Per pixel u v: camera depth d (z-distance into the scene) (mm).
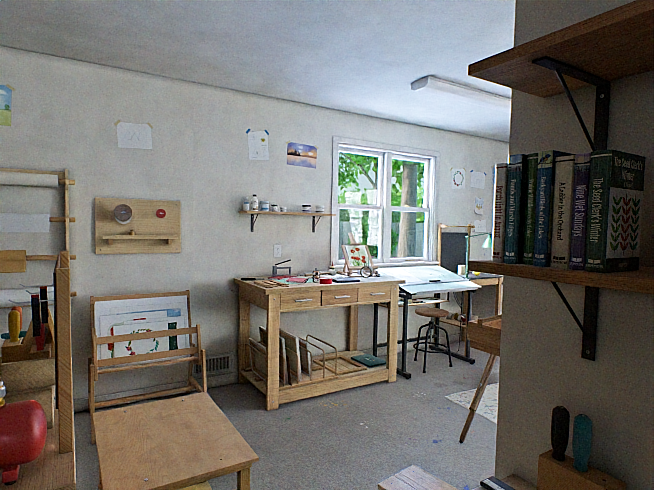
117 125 3030
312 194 3902
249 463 1226
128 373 3168
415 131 4514
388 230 4416
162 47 2635
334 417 3001
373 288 3529
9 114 2705
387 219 4400
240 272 3582
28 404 873
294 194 3805
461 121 4332
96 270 3016
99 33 2455
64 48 2680
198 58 2801
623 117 776
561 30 629
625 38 614
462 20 2214
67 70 2854
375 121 4229
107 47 2652
